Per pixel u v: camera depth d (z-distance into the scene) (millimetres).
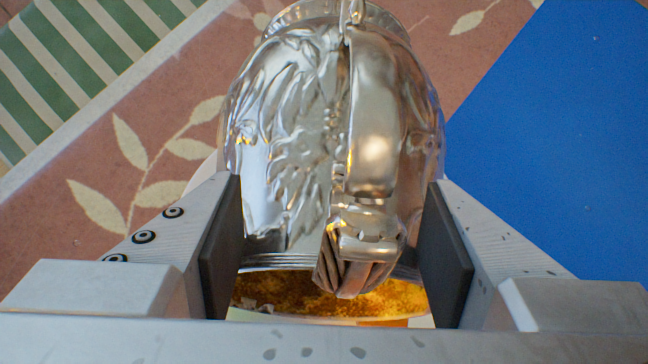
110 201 303
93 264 57
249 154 114
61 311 50
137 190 305
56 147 305
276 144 110
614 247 300
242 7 319
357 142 60
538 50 320
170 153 308
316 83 114
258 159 112
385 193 63
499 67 319
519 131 312
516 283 57
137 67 312
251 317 267
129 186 305
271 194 105
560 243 301
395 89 64
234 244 91
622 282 58
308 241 97
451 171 308
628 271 298
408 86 122
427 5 325
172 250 67
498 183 307
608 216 303
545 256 69
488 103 315
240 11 319
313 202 101
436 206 87
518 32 323
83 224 301
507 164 309
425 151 118
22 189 301
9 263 296
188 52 314
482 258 68
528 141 311
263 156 111
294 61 120
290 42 125
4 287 295
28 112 582
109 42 591
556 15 324
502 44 321
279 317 277
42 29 595
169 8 597
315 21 132
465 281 71
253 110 120
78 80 584
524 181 307
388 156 61
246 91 124
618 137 311
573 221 303
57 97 582
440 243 83
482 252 70
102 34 593
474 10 325
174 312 56
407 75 124
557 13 324
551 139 311
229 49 316
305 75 117
